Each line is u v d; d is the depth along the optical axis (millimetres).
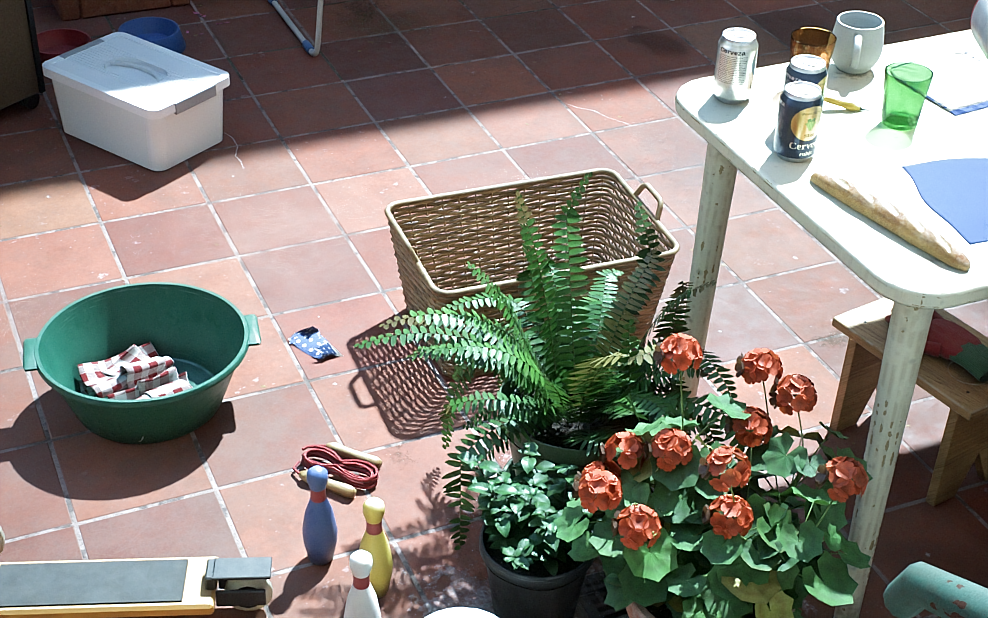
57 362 3034
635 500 2236
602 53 4448
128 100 3745
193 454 2957
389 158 3916
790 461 2248
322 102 4158
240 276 3461
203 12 4610
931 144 2547
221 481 2896
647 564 2208
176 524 2798
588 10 4691
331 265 3506
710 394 2324
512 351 2706
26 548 2741
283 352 3231
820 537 2139
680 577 2213
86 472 2909
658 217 3232
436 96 4203
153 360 3106
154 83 3823
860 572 2559
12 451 2955
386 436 3013
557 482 2574
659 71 4360
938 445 3032
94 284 3424
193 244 3564
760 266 3543
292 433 3014
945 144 2548
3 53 3928
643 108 4173
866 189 2364
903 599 1444
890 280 2213
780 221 3708
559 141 4011
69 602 2539
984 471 2925
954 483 2885
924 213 2366
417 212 3296
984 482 2947
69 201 3707
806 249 3608
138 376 3084
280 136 4000
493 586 2561
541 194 3377
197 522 2804
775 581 2194
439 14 4642
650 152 3973
